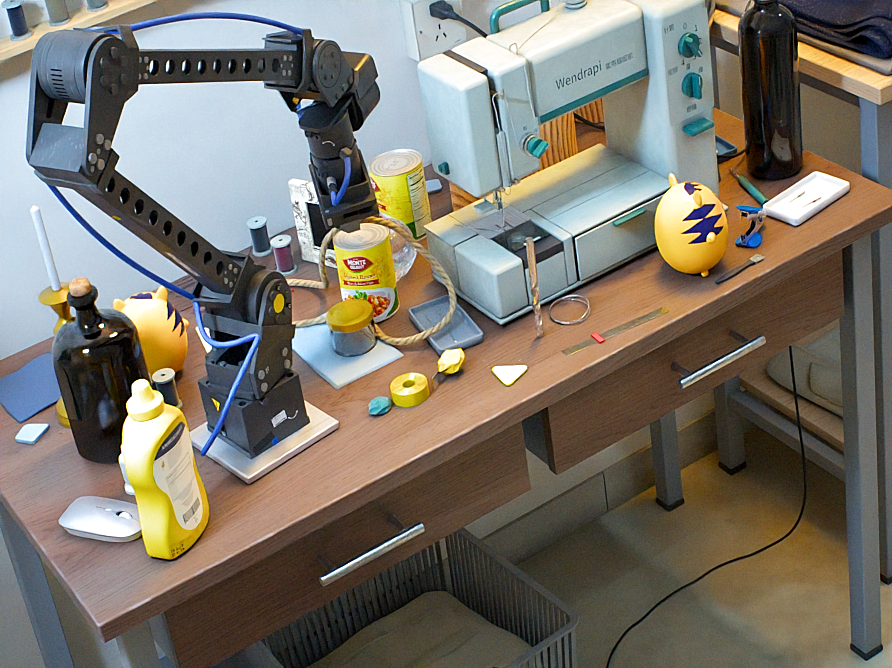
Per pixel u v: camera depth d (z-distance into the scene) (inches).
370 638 110.46
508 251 89.34
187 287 98.02
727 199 96.59
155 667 79.61
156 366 88.55
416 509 84.80
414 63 103.62
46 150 70.60
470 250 89.97
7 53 88.00
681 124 91.65
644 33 89.69
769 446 128.38
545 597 106.64
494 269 88.05
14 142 91.87
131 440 75.74
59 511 82.50
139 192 73.88
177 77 74.95
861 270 96.28
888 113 98.99
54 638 99.80
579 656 113.58
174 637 79.60
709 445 128.45
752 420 121.55
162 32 94.26
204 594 79.68
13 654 102.70
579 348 86.76
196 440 84.80
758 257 90.90
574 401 87.98
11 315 95.19
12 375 92.97
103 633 75.48
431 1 101.16
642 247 92.47
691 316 88.11
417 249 90.84
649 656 112.56
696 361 91.72
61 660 100.57
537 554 122.56
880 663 108.81
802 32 101.78
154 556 78.10
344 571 81.40
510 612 111.29
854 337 98.07
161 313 88.21
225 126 98.29
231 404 82.08
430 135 89.25
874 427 101.60
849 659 109.52
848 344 98.79
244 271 80.75
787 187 96.64
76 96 70.00
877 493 103.92
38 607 98.51
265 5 97.03
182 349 89.29
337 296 94.64
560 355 86.62
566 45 87.29
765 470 126.18
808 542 119.10
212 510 80.69
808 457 117.29
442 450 82.28
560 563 121.39
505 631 109.88
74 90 69.75
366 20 100.85
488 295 89.17
